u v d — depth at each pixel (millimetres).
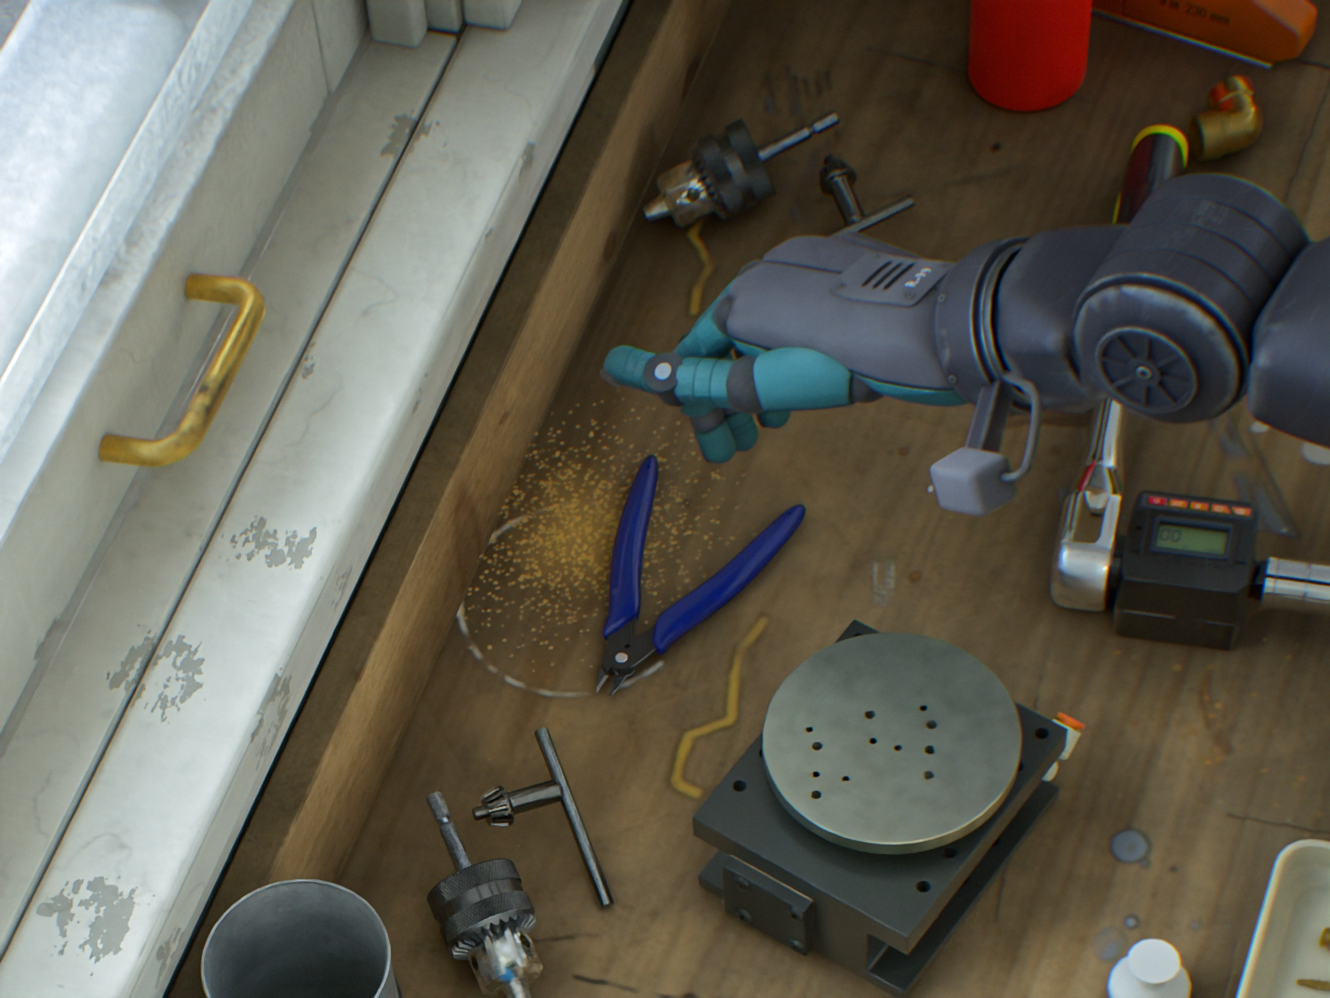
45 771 1128
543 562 1425
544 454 1458
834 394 1238
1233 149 1489
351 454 1186
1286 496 1394
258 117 1214
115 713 1138
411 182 1254
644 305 1497
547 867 1343
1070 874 1309
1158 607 1341
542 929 1327
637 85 1478
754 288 1249
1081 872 1309
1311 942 1274
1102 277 1127
